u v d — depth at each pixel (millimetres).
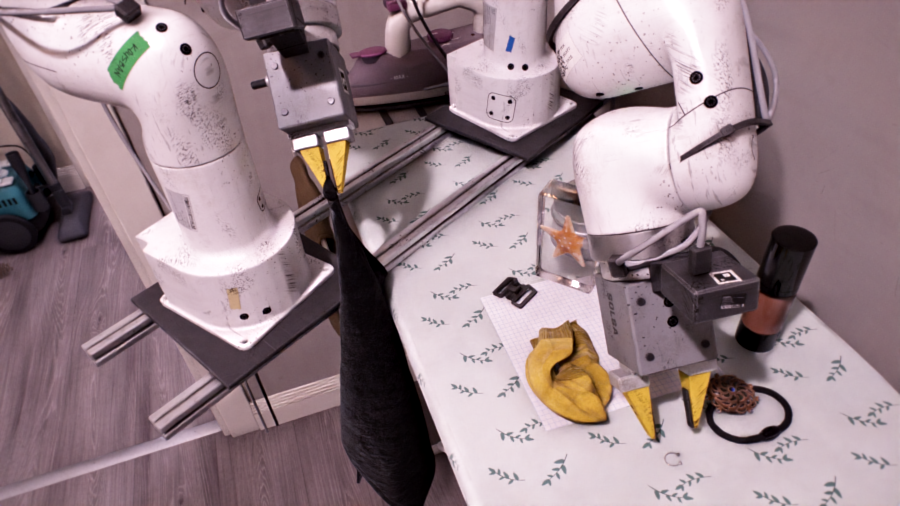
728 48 400
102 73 470
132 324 636
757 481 490
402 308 655
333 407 1632
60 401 1712
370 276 622
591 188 457
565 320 625
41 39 484
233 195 541
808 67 611
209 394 568
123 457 1565
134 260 1194
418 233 710
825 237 647
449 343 616
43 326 1929
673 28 405
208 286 568
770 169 694
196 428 1612
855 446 505
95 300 1998
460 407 560
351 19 1043
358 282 614
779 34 634
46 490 1517
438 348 612
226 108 506
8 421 1676
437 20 1091
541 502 491
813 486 484
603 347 597
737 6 412
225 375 571
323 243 842
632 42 424
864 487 480
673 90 819
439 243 727
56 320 1944
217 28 986
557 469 510
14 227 2135
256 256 574
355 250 602
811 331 593
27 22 481
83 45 469
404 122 936
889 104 543
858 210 601
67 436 1627
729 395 532
